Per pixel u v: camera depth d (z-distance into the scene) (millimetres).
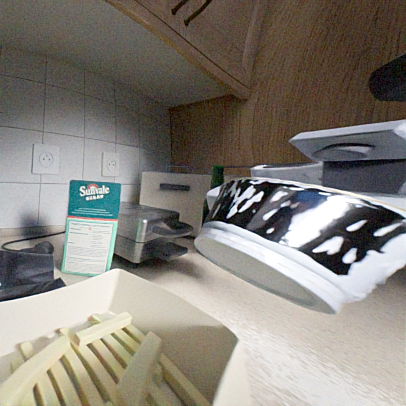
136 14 305
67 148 625
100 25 399
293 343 199
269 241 138
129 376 122
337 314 256
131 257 343
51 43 514
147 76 617
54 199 608
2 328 154
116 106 714
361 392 173
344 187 183
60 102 614
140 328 177
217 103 661
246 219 151
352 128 178
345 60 488
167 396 134
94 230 329
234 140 610
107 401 121
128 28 388
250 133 577
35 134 582
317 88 504
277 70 551
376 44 469
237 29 518
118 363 137
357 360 200
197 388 140
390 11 468
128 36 419
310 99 507
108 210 325
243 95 566
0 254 349
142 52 477
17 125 560
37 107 583
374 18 477
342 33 497
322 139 184
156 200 598
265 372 166
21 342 163
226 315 213
